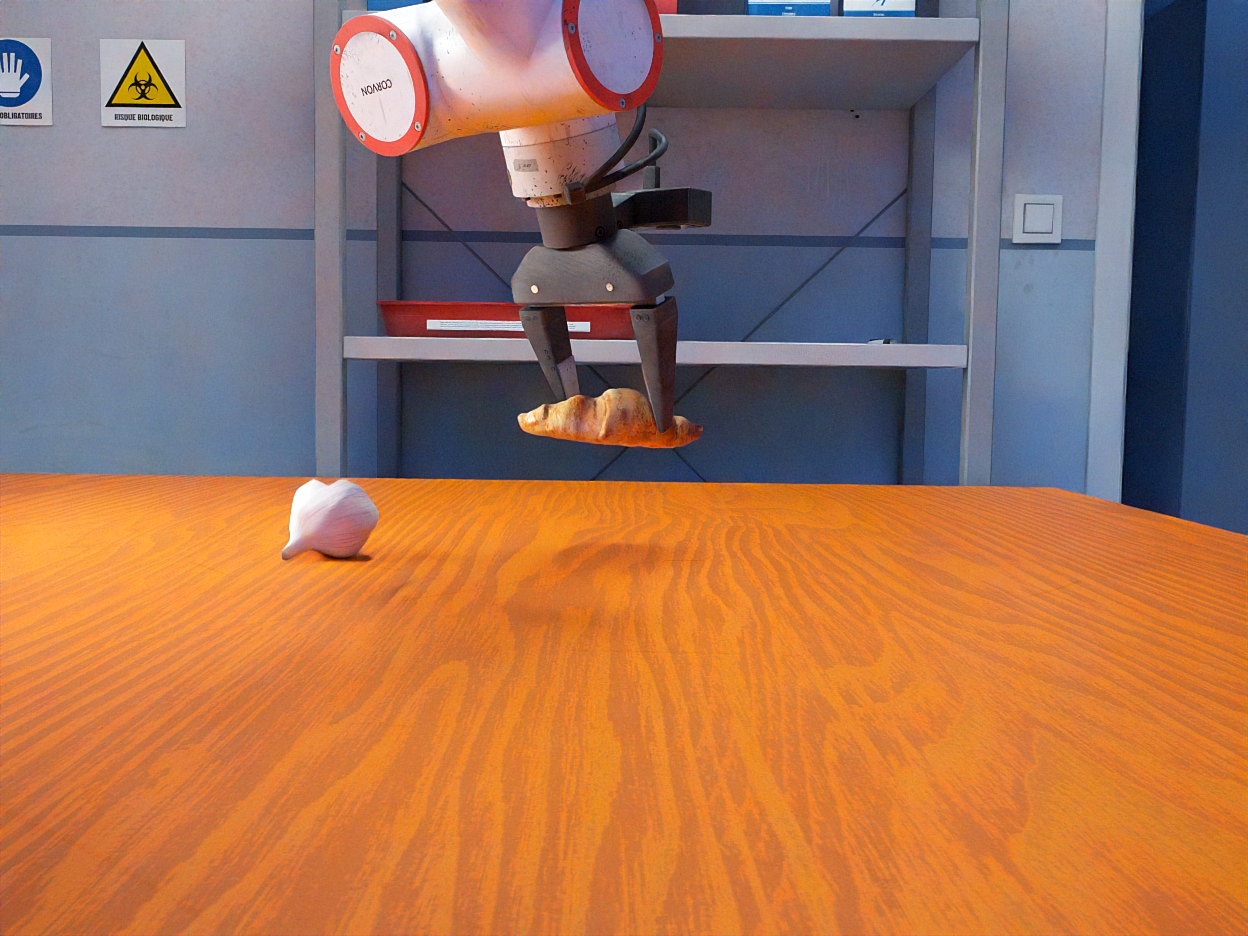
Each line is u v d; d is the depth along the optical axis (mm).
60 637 594
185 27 1997
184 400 2046
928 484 2046
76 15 1997
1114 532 1074
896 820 364
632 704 488
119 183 2018
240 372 2041
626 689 511
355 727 451
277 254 2025
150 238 2024
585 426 878
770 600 721
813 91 1865
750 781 397
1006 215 2009
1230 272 3273
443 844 340
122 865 322
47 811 361
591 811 367
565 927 290
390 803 372
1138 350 3617
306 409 2045
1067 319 2022
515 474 2051
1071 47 1987
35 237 2026
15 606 670
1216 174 3252
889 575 820
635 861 330
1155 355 3498
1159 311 3476
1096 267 2004
